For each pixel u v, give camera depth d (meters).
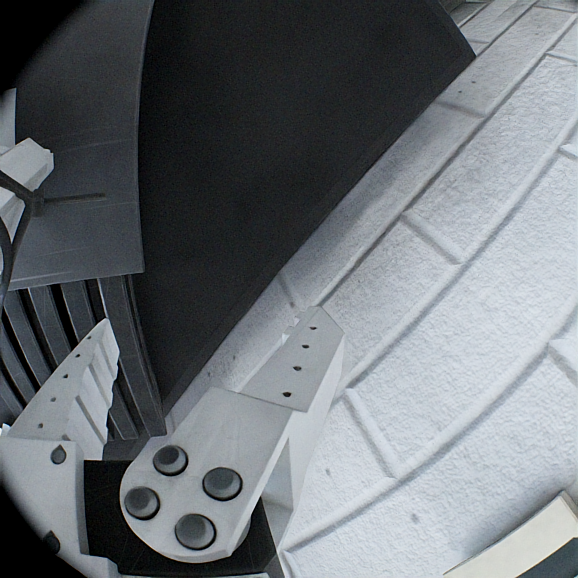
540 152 0.197
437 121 0.278
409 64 0.190
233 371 0.326
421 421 0.187
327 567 0.175
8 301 0.126
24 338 0.142
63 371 0.075
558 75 0.202
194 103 0.158
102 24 0.080
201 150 0.176
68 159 0.107
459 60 0.201
